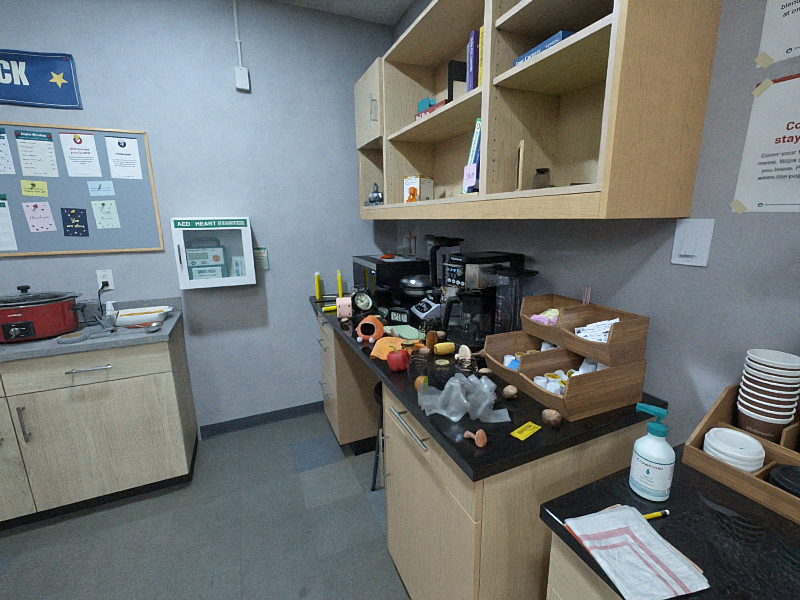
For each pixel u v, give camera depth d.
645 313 1.091
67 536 1.708
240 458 2.250
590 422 0.959
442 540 1.016
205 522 1.777
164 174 2.081
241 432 2.525
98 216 1.986
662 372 1.063
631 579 0.535
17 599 1.425
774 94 0.788
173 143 2.071
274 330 2.502
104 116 1.927
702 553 0.585
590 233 1.235
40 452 1.681
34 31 1.762
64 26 1.801
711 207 0.914
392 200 2.042
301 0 2.144
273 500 1.911
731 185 0.873
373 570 1.525
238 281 2.180
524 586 0.970
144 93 1.976
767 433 0.767
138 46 1.929
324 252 2.541
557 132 1.302
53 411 1.672
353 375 2.147
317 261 2.533
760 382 0.760
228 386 2.447
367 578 1.491
